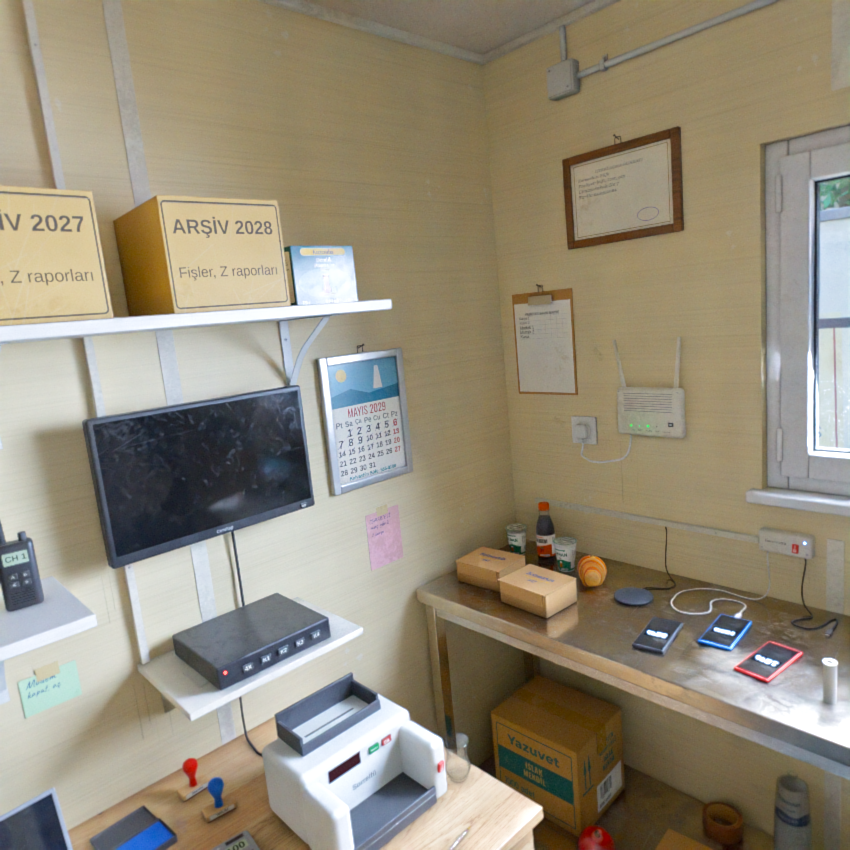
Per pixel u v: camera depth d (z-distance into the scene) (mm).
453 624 2031
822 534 1516
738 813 1752
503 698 2227
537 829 1819
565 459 2019
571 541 1890
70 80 1215
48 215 971
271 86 1498
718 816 1795
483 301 2041
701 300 1623
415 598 1910
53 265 979
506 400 2147
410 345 1840
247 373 1498
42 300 971
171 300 1111
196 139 1385
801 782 1576
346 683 1377
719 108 1511
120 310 1299
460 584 1879
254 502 1431
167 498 1297
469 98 1947
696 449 1703
